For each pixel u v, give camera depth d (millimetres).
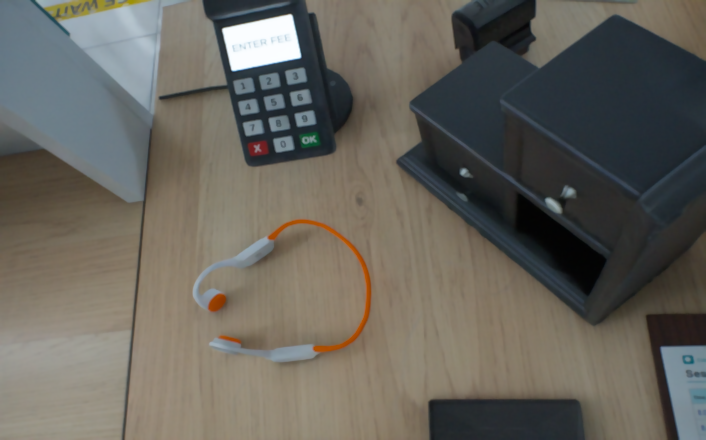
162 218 613
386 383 492
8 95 461
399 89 614
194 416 516
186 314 560
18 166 689
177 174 632
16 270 626
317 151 544
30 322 595
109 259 606
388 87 619
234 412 510
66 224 637
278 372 516
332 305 531
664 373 445
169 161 642
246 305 550
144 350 554
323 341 519
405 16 654
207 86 676
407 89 612
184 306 564
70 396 551
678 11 579
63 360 568
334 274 543
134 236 611
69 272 610
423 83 611
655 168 299
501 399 459
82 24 1903
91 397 546
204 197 612
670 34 571
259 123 544
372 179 576
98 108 576
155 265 590
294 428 493
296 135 544
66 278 608
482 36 532
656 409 440
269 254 567
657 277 479
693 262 478
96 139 564
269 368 520
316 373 508
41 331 588
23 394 563
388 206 560
